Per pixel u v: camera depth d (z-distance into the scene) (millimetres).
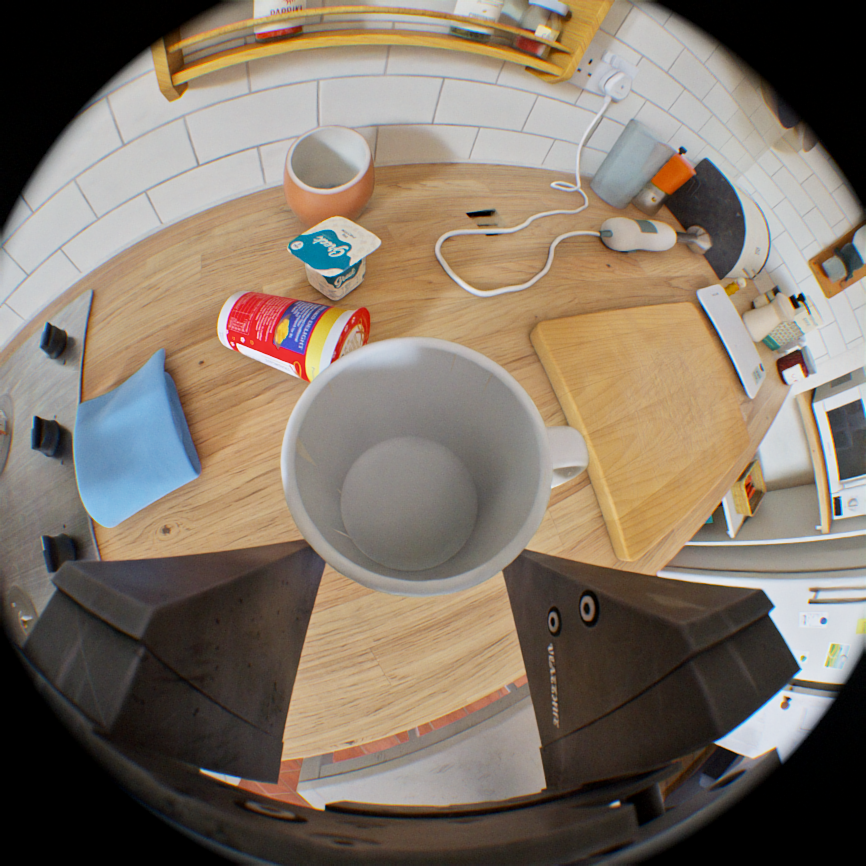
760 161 343
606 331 303
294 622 75
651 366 308
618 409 280
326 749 168
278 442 229
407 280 289
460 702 204
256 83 150
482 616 228
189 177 214
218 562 54
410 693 199
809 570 485
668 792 859
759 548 808
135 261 232
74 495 161
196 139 175
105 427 166
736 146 322
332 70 173
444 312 288
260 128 208
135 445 174
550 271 335
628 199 458
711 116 252
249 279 256
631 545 248
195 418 217
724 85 156
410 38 129
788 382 454
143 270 232
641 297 368
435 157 352
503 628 228
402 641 211
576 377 277
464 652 217
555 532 258
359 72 187
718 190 369
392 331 272
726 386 347
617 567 262
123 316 217
